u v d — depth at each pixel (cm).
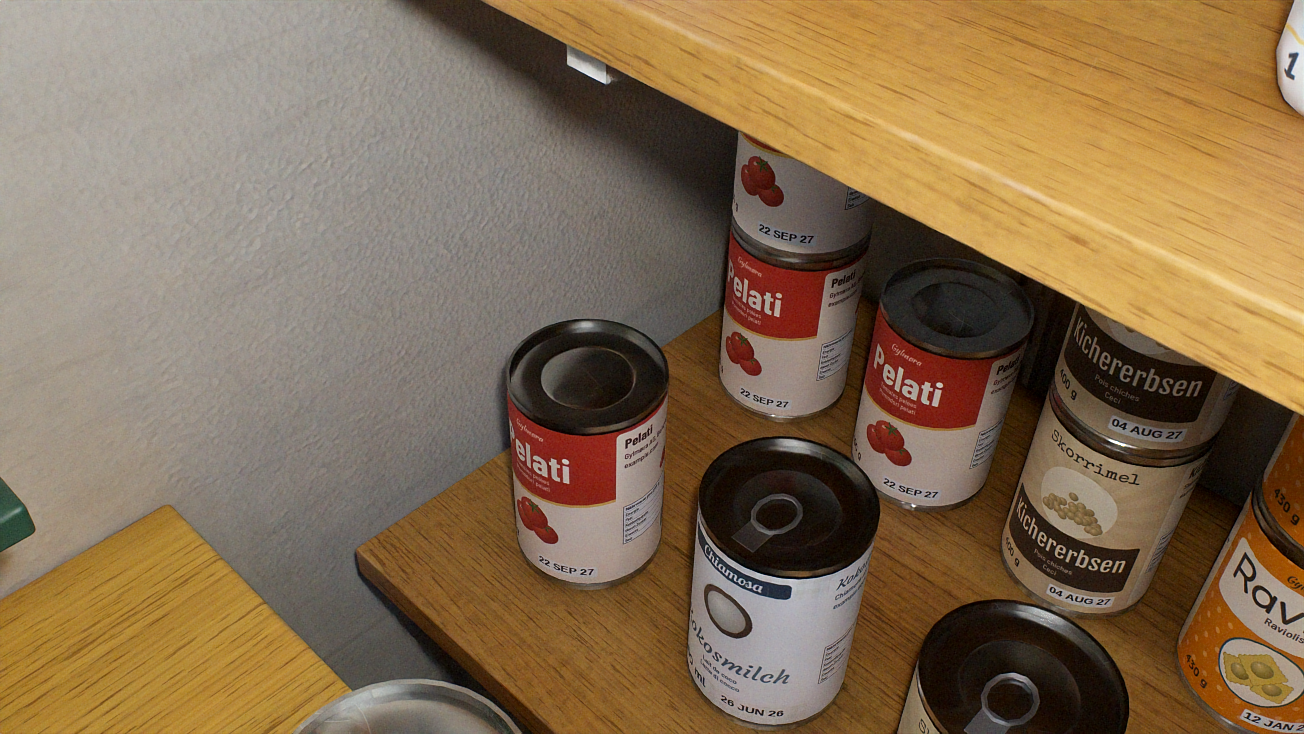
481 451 70.7
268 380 56.1
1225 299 22.0
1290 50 25.6
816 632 50.6
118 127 44.8
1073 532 56.7
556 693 56.1
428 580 60.7
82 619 50.1
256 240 51.8
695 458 67.3
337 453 61.9
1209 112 26.2
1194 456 52.9
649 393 55.3
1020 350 59.0
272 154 50.3
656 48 29.3
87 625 49.9
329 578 66.3
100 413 50.3
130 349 49.9
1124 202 23.6
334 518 64.2
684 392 71.2
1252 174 24.4
